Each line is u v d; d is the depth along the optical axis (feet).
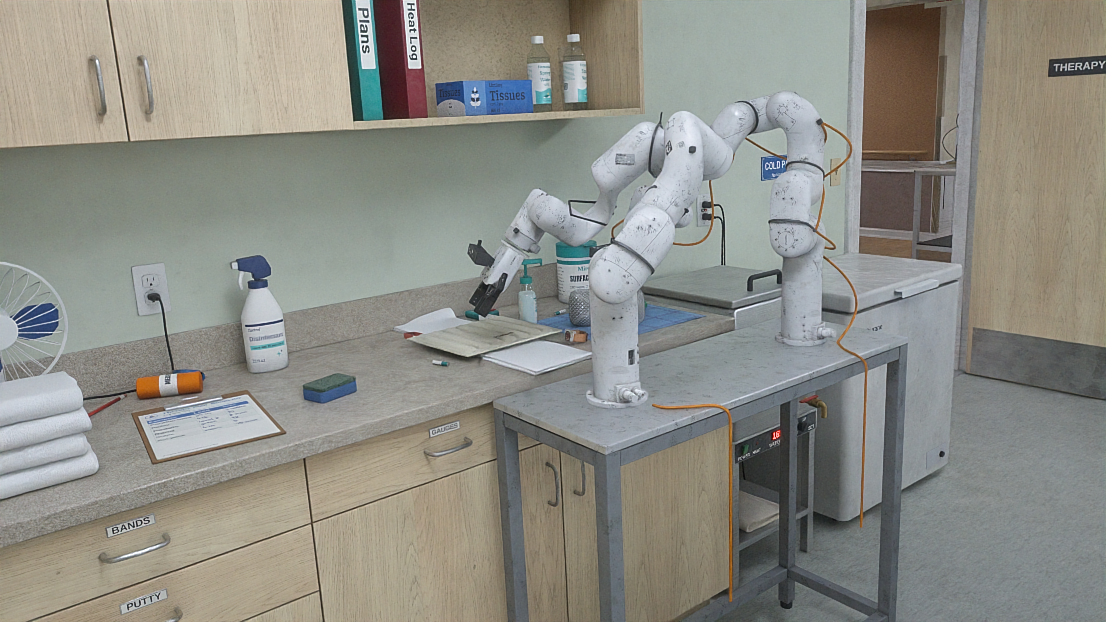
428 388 5.900
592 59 8.209
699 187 5.328
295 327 6.995
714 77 9.844
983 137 13.966
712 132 5.443
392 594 5.691
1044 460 11.296
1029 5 13.107
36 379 4.771
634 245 5.115
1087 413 12.851
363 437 5.293
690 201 5.346
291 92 5.710
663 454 7.222
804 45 10.813
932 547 9.262
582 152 8.752
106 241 6.084
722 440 7.705
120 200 6.103
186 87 5.292
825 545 9.411
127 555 4.467
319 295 7.161
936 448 10.745
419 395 5.760
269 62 5.591
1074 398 13.497
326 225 7.113
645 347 6.779
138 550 4.614
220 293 6.641
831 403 9.461
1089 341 13.316
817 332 6.750
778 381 5.919
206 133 5.405
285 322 6.935
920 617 8.031
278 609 5.184
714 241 10.250
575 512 6.661
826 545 9.410
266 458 4.913
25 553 4.270
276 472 5.051
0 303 5.731
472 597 6.128
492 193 8.121
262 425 5.272
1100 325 13.159
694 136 5.229
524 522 6.341
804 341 6.770
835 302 9.194
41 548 4.313
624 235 5.129
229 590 4.970
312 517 5.242
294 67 5.699
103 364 6.122
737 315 7.911
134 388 6.229
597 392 5.638
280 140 6.769
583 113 7.412
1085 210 13.031
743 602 7.779
